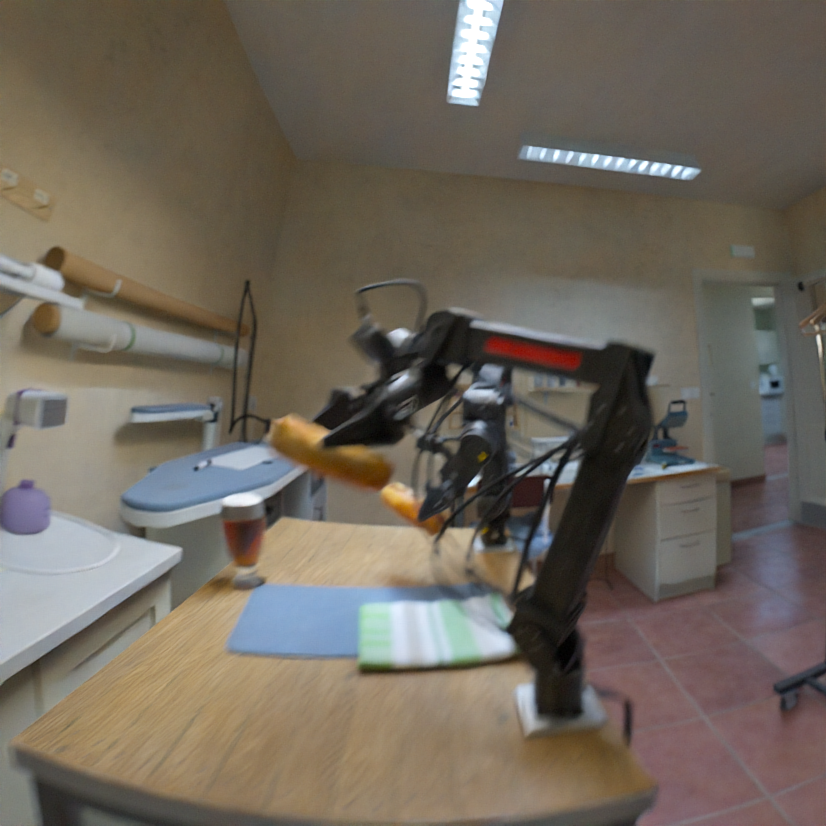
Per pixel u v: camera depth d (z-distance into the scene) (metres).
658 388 3.003
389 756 0.265
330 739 0.275
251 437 2.322
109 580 0.459
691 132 2.687
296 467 1.509
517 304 3.020
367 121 2.619
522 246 3.180
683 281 3.351
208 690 0.300
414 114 2.558
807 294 3.226
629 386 0.425
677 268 3.380
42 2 0.712
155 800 0.149
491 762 0.269
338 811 0.190
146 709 0.239
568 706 0.335
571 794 0.228
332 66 2.127
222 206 1.939
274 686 0.339
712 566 2.022
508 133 2.757
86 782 0.136
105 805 0.135
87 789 0.133
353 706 0.333
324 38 1.933
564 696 0.340
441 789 0.231
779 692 0.944
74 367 0.935
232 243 2.083
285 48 1.976
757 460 4.368
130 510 0.740
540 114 2.557
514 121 2.630
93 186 1.022
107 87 1.028
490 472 0.949
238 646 0.394
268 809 0.175
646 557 2.110
